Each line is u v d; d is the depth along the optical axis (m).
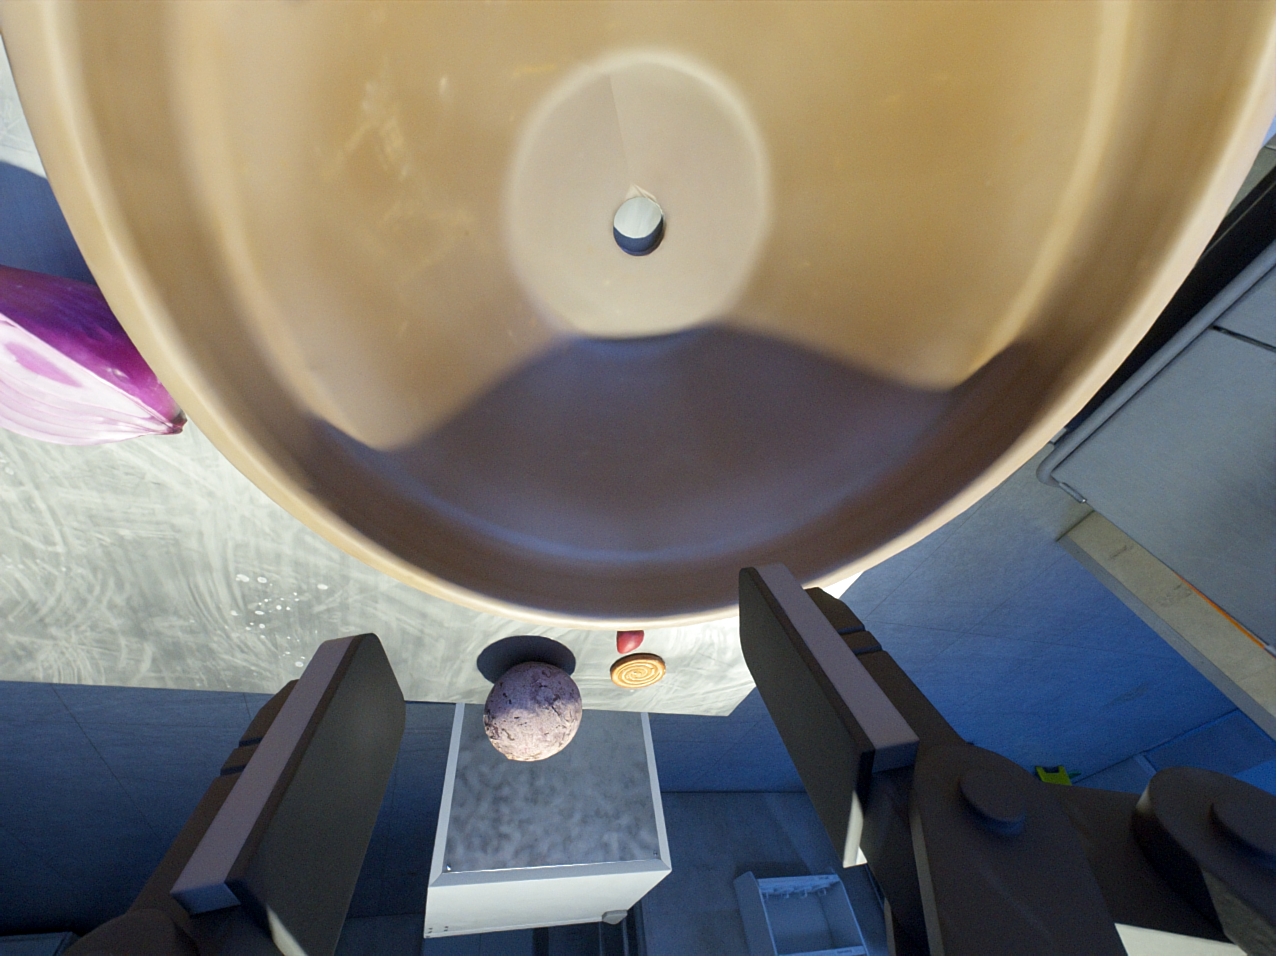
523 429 0.232
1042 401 0.168
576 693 0.433
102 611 0.351
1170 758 3.615
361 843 0.068
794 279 0.229
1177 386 1.089
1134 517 1.119
